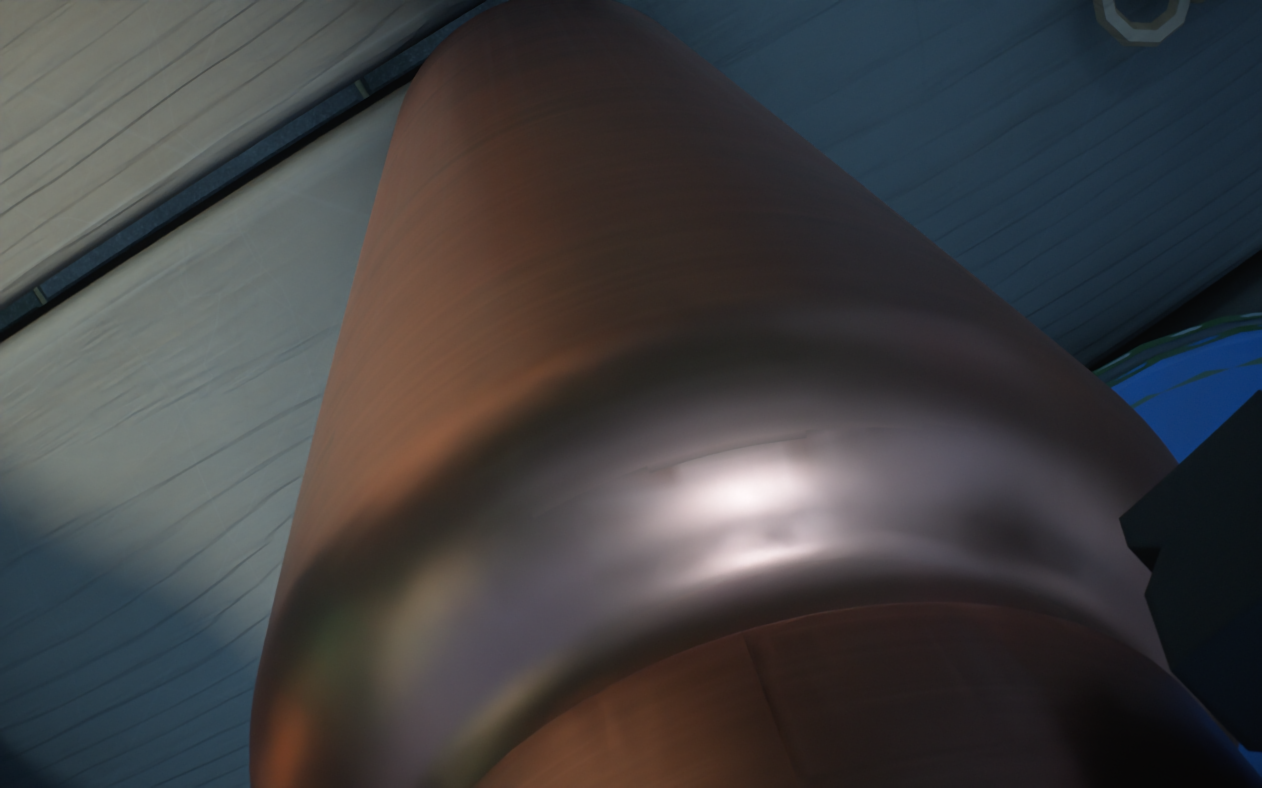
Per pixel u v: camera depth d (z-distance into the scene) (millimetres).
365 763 78
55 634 326
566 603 76
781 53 318
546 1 290
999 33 322
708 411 80
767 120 170
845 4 317
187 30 303
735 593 75
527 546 78
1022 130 327
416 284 124
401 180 186
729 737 60
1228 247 338
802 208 113
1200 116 331
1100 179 331
